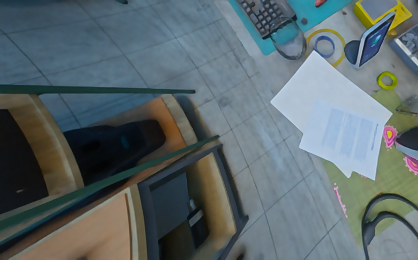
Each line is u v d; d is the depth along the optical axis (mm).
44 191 676
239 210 1041
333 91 321
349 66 332
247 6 349
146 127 985
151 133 983
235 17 369
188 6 1364
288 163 1075
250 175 1074
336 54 339
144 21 1340
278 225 1014
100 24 1335
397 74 324
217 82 1223
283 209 1027
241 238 1017
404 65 327
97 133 974
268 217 1024
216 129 1148
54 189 679
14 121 726
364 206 277
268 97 1180
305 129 305
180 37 1310
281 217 1020
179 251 943
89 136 970
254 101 1178
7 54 1295
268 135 1120
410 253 269
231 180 1075
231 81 1220
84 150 965
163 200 978
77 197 652
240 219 1033
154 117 1051
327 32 352
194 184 993
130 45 1302
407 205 276
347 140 297
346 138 298
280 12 336
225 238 935
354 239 272
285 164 1075
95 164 953
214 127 1151
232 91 1202
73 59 1285
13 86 724
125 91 898
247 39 356
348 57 324
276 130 1125
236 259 995
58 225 972
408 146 250
